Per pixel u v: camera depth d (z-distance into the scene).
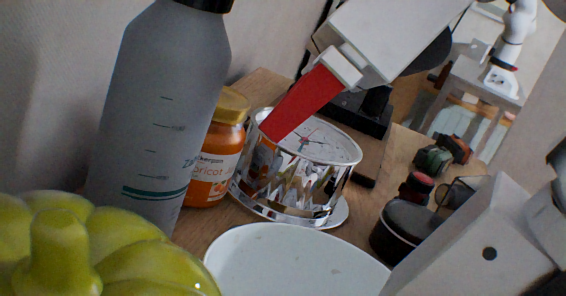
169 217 0.376
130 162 0.339
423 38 0.298
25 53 0.326
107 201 0.353
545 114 1.640
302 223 0.519
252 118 0.531
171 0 0.314
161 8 0.317
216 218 0.485
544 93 1.620
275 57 1.228
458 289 0.224
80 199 0.225
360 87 0.347
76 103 0.424
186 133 0.341
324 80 0.304
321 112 0.805
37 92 0.360
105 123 0.342
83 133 0.460
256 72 0.940
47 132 0.398
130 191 0.347
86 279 0.178
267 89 0.876
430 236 0.271
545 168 1.697
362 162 0.692
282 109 0.314
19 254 0.184
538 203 0.217
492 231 0.212
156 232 0.229
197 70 0.319
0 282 0.166
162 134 0.333
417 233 0.506
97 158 0.352
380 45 0.296
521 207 0.228
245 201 0.518
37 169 0.406
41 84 0.360
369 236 0.547
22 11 0.303
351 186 0.652
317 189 0.514
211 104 0.346
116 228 0.211
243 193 0.530
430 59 0.324
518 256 0.210
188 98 0.327
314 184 0.510
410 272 0.241
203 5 0.311
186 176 0.367
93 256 0.198
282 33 1.175
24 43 0.320
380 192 0.667
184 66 0.315
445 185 0.688
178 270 0.205
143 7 0.463
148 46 0.311
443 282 0.226
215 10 0.317
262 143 0.510
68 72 0.390
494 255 0.212
